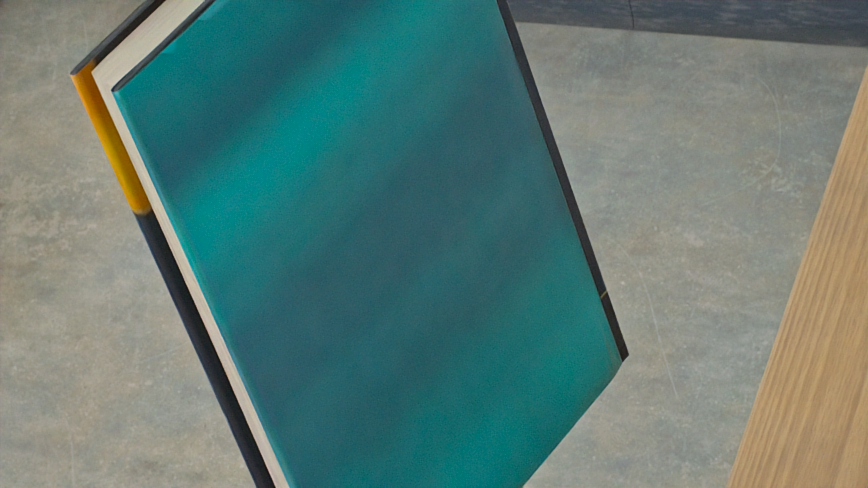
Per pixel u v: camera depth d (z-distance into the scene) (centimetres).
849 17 292.0
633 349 270.8
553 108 299.9
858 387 137.4
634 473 259.3
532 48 308.2
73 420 285.0
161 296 295.1
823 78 291.6
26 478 280.7
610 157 291.7
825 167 281.9
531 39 309.3
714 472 256.8
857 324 140.4
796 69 293.8
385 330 93.6
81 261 302.7
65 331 295.2
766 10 296.2
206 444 277.3
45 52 332.2
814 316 141.6
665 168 288.2
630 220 284.0
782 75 293.7
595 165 291.5
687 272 276.4
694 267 276.7
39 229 308.6
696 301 273.2
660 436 261.7
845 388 137.6
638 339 271.6
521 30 311.0
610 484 259.1
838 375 138.3
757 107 291.2
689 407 263.4
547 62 305.7
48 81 327.9
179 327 290.8
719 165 286.4
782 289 271.2
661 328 271.8
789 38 297.0
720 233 279.1
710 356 267.4
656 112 294.9
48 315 297.8
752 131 288.7
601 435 263.8
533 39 309.3
